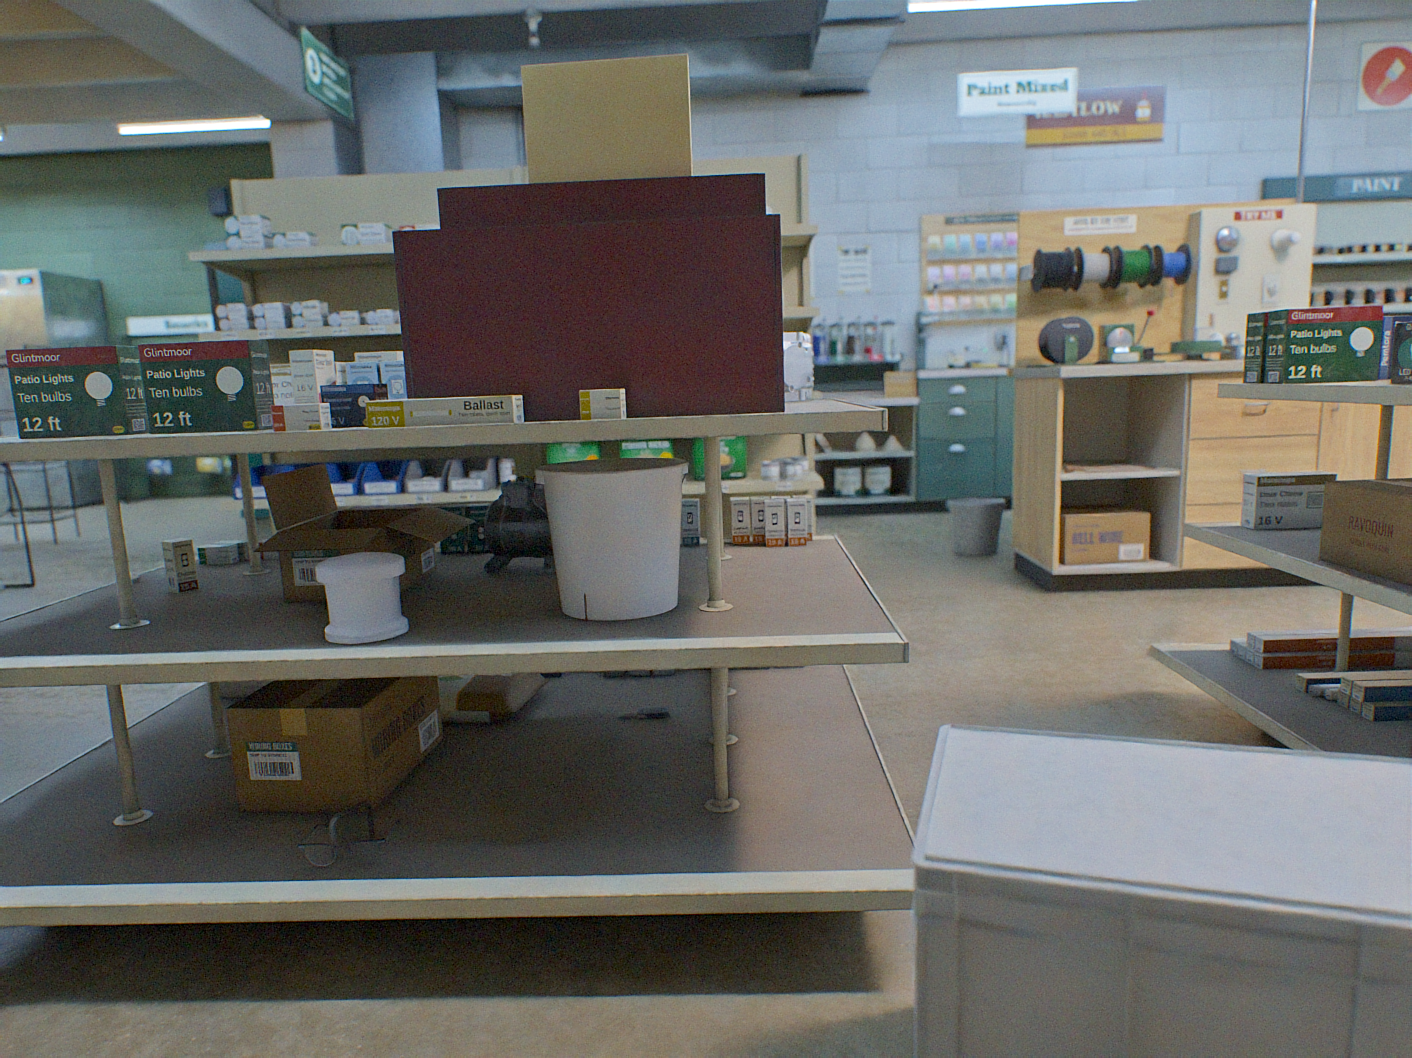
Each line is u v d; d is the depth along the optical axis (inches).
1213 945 34.82
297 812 68.80
